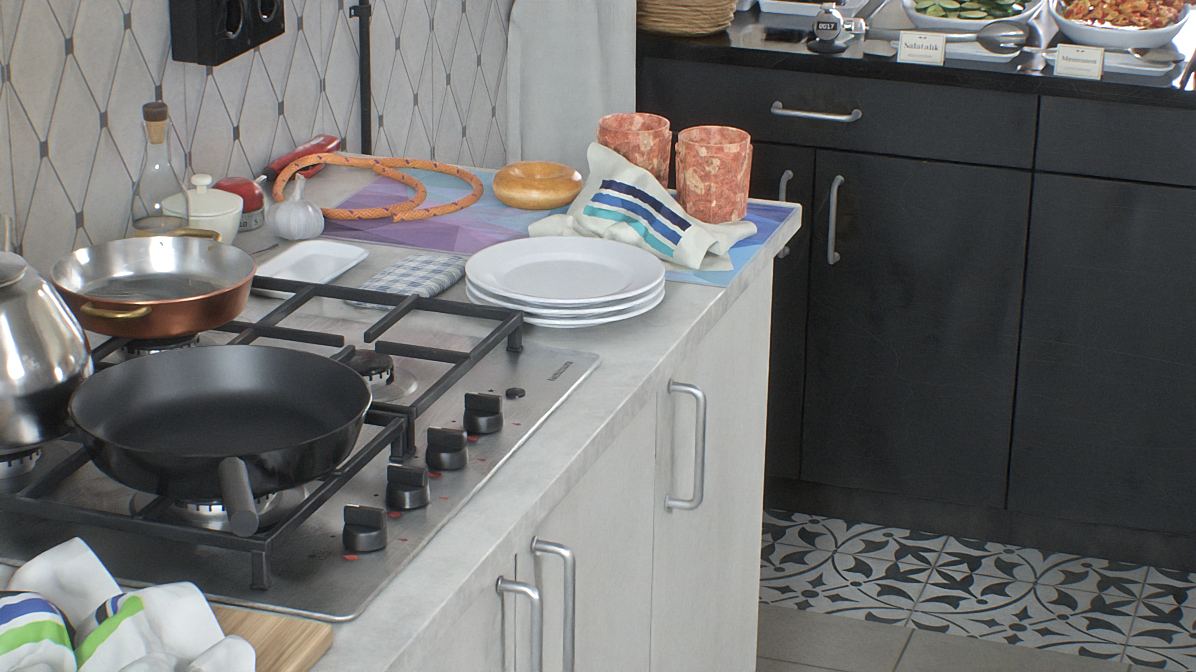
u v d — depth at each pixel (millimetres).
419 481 1981
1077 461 3905
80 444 2096
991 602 3864
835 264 3930
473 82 3493
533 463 2087
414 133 3307
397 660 1759
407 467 1985
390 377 2254
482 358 2220
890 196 3862
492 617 2041
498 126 3614
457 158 3471
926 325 3913
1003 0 3981
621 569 2392
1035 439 3916
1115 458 3882
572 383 2247
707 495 2679
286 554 1898
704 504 2671
